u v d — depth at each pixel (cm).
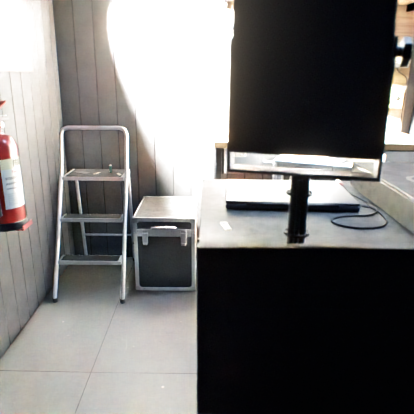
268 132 57.9
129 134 271.2
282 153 58.1
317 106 55.8
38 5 226.8
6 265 193.8
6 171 162.6
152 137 271.8
